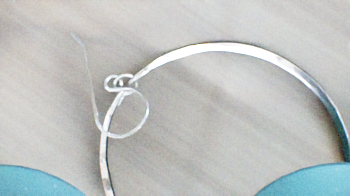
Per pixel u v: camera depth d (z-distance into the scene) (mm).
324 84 147
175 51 152
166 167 158
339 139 147
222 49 149
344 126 146
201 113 154
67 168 164
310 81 146
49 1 160
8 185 108
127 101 158
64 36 160
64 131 163
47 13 161
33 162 166
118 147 160
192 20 152
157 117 157
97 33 158
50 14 161
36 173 108
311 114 148
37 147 165
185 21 153
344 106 146
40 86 163
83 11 159
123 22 156
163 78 156
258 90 150
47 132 164
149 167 159
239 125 152
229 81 152
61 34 160
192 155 156
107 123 158
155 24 155
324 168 108
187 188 157
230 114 153
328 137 148
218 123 153
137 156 159
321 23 146
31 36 162
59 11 160
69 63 161
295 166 150
